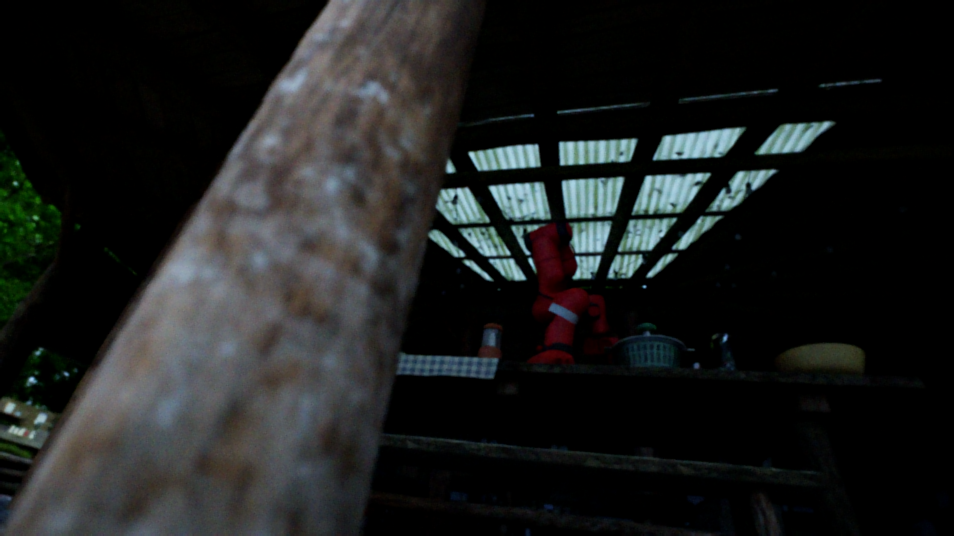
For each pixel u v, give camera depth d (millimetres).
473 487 6889
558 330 1755
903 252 3523
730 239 4058
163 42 2719
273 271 323
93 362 2486
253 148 394
